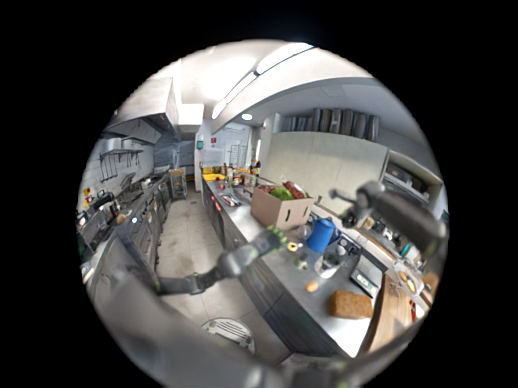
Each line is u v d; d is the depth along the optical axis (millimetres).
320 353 304
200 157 2952
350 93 447
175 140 2272
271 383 53
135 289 92
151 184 1234
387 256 435
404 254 690
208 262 1431
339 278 479
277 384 52
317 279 471
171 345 59
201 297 1005
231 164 2305
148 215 1024
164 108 420
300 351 453
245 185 1573
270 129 2133
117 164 599
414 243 75
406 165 524
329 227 553
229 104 1273
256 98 748
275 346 698
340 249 613
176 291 271
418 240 65
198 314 836
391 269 411
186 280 347
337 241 773
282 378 64
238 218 817
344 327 261
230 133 2983
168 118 620
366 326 235
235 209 930
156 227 1277
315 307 351
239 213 883
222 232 1303
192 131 2092
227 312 942
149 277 198
